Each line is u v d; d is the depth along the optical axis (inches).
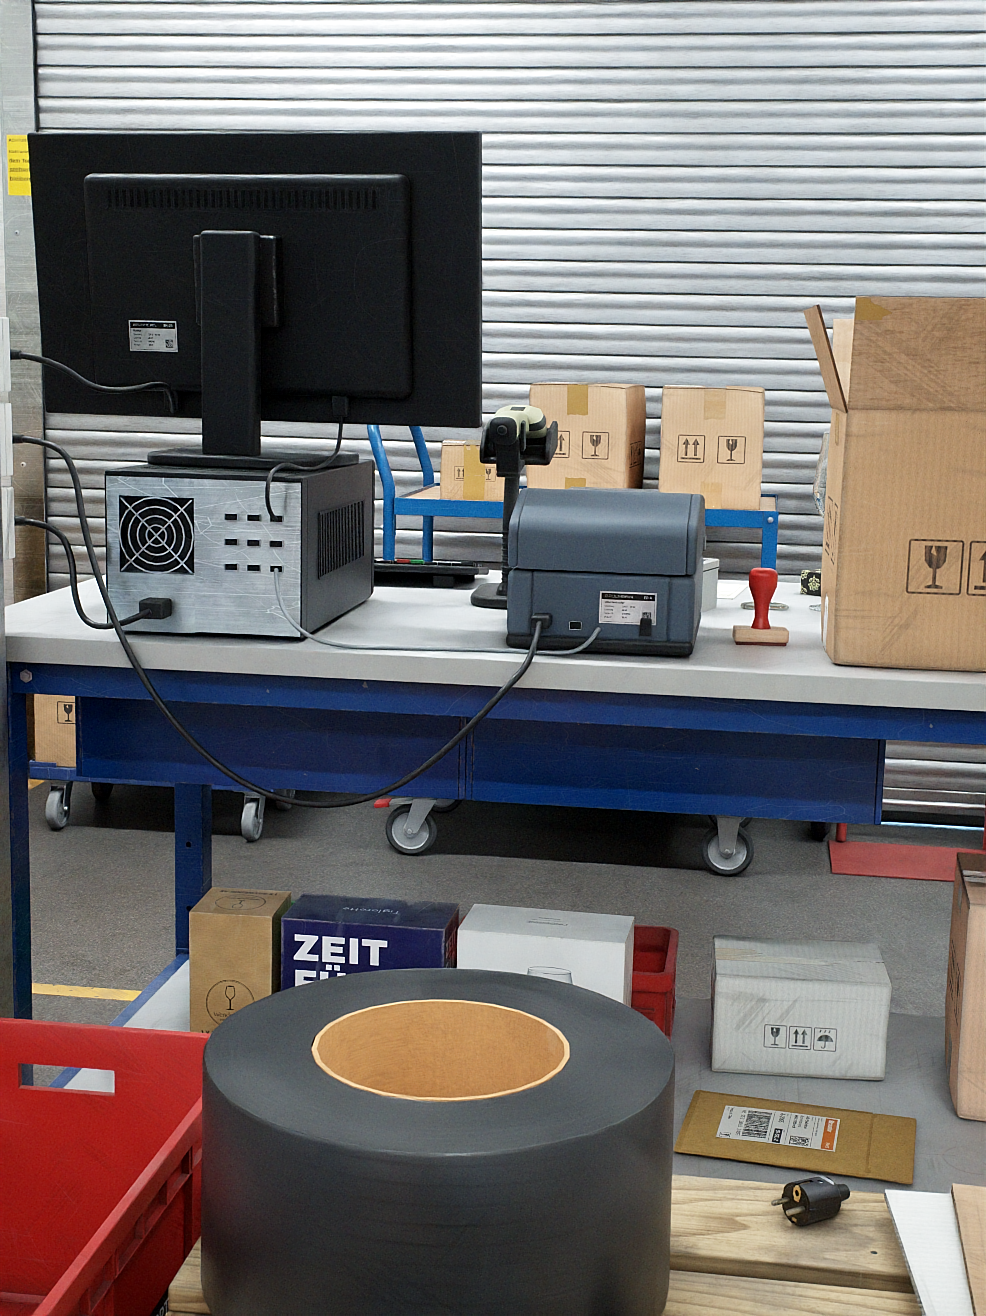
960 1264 56.45
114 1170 72.53
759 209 171.16
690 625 73.10
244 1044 55.97
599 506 74.46
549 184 173.74
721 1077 87.81
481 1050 59.98
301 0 174.43
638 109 171.33
